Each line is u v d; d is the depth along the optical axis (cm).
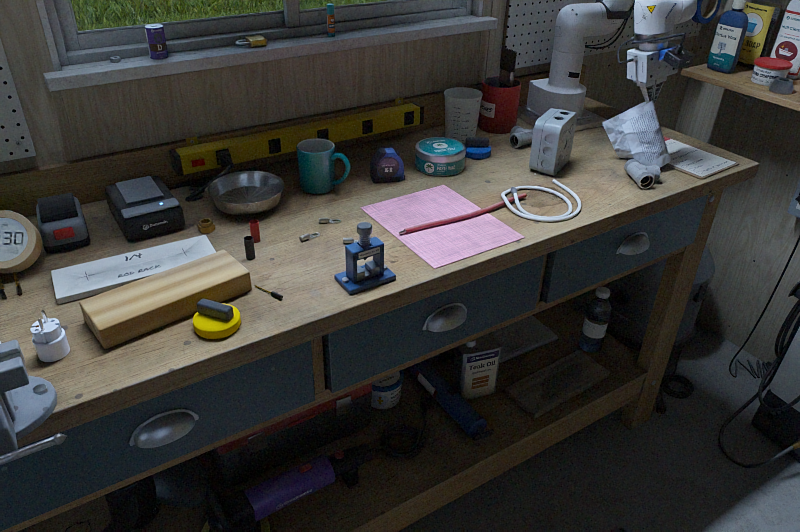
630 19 190.4
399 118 157.3
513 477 185.0
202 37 133.3
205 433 102.8
